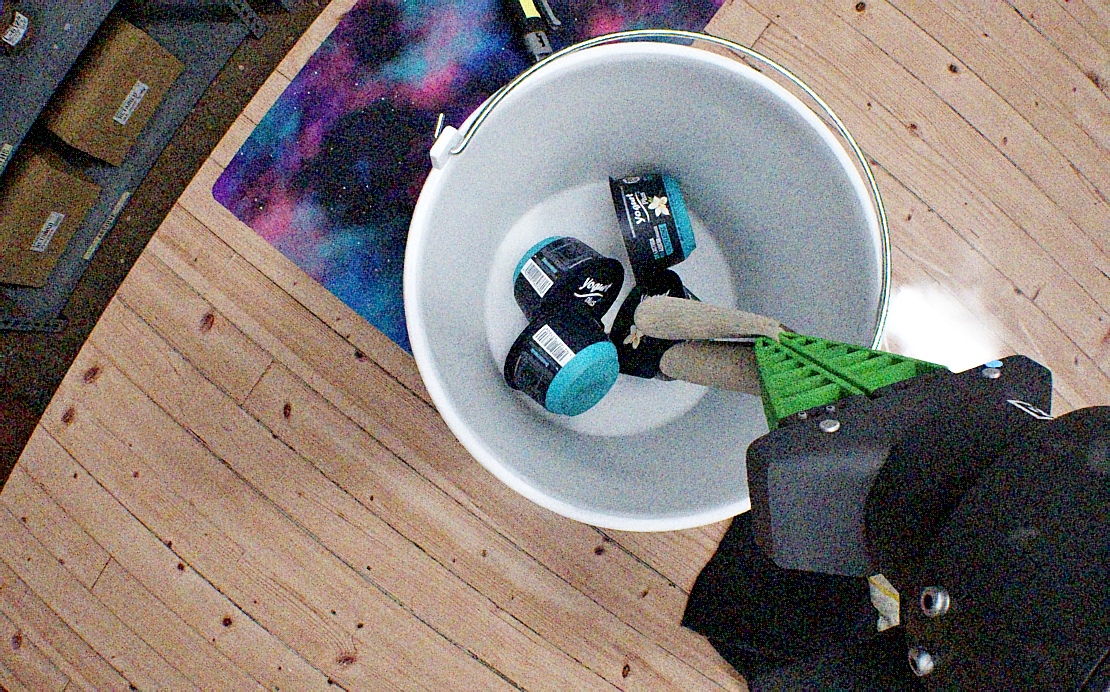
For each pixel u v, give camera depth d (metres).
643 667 0.696
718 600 0.679
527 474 0.442
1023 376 0.180
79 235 1.535
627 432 0.699
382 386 0.708
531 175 0.607
